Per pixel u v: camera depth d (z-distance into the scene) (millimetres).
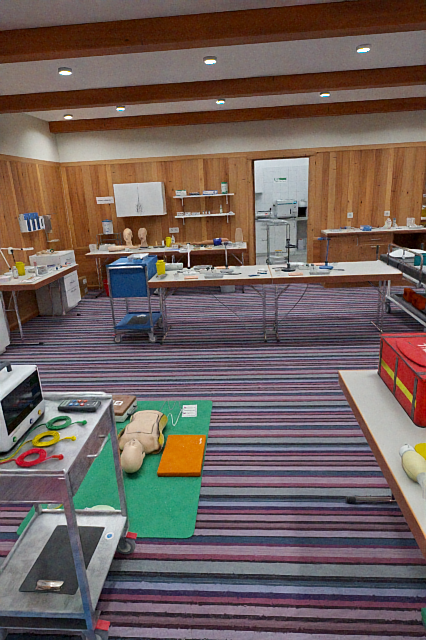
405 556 1880
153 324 4682
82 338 5005
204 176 6921
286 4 2816
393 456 1396
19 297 5655
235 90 4659
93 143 6882
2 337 4551
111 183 7059
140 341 4802
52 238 6672
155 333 5050
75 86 4619
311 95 5697
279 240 10129
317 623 1612
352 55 4011
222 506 2233
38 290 6025
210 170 6886
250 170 6828
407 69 4483
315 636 1566
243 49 3679
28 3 2613
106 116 6451
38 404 1618
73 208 7232
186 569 1871
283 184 10298
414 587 1735
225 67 4191
